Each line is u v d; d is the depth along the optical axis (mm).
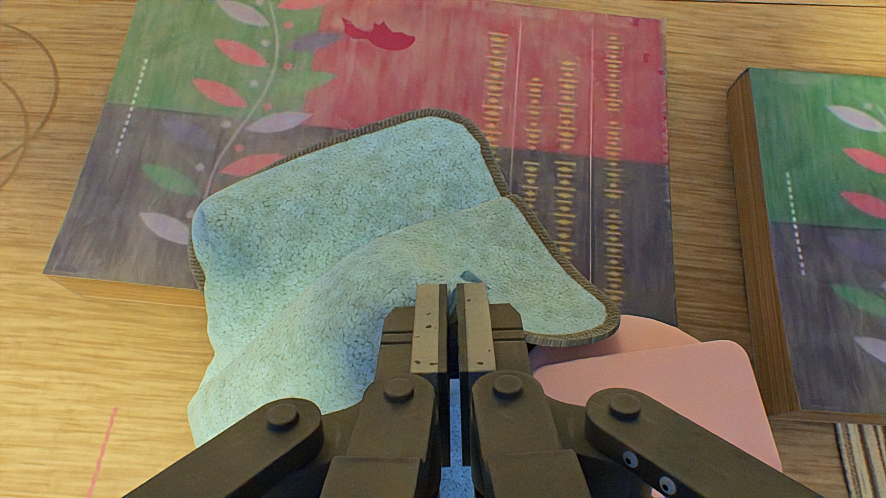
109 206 237
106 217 235
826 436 248
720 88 300
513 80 268
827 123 269
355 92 261
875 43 314
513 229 229
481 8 280
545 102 265
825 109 271
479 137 253
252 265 213
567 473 87
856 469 244
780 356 237
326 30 271
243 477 95
